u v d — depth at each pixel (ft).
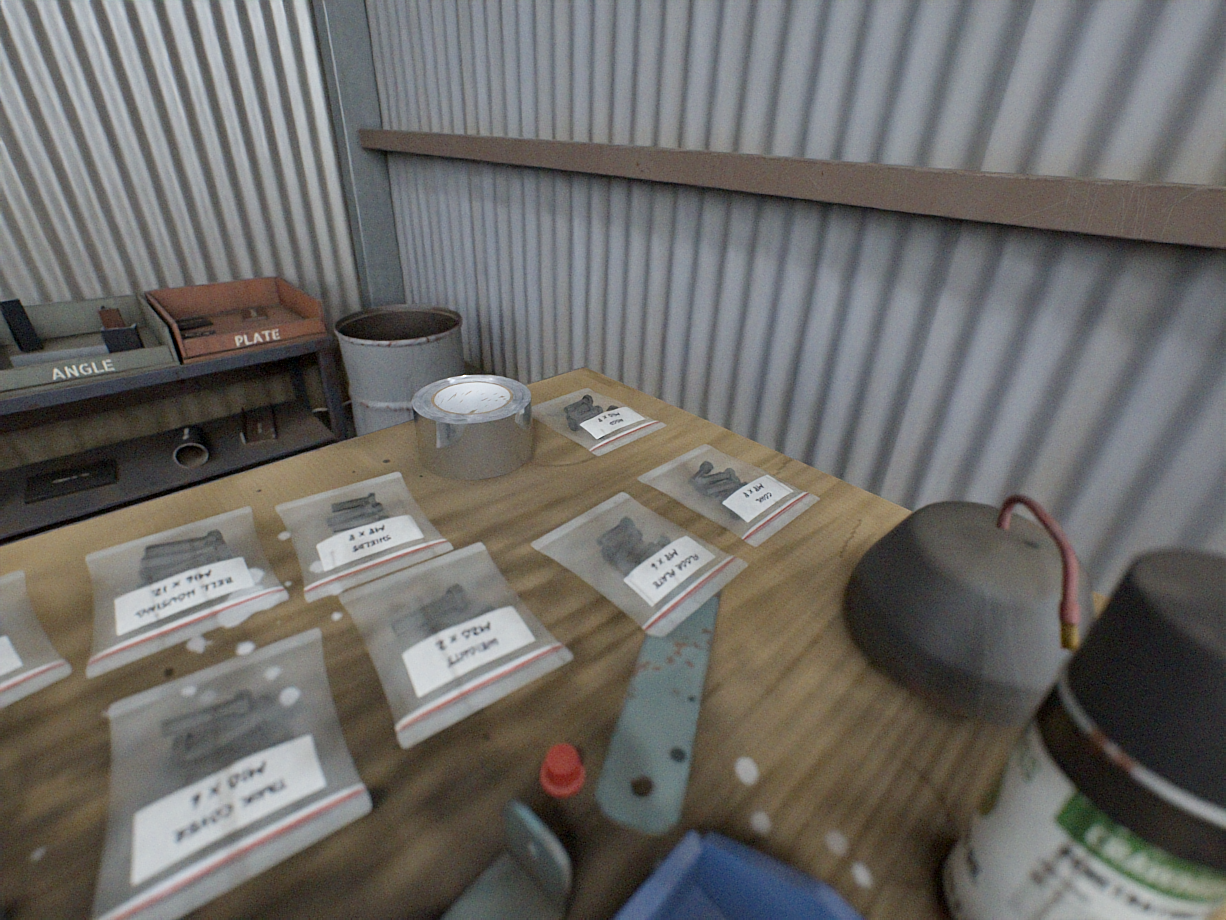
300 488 1.808
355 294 8.156
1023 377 3.095
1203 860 0.567
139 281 6.481
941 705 1.142
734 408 4.597
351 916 0.844
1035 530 1.184
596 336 5.595
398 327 6.385
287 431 6.811
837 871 0.919
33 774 1.010
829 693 1.214
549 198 5.487
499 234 6.184
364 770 1.032
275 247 7.278
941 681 1.126
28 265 5.823
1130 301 2.704
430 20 5.969
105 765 1.026
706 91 3.967
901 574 1.211
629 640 1.323
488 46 5.373
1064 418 3.017
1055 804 0.658
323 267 7.771
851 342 3.744
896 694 1.217
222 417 7.063
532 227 5.790
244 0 6.223
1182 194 2.242
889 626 1.202
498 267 6.470
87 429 6.651
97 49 5.609
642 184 4.604
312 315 6.294
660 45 4.104
